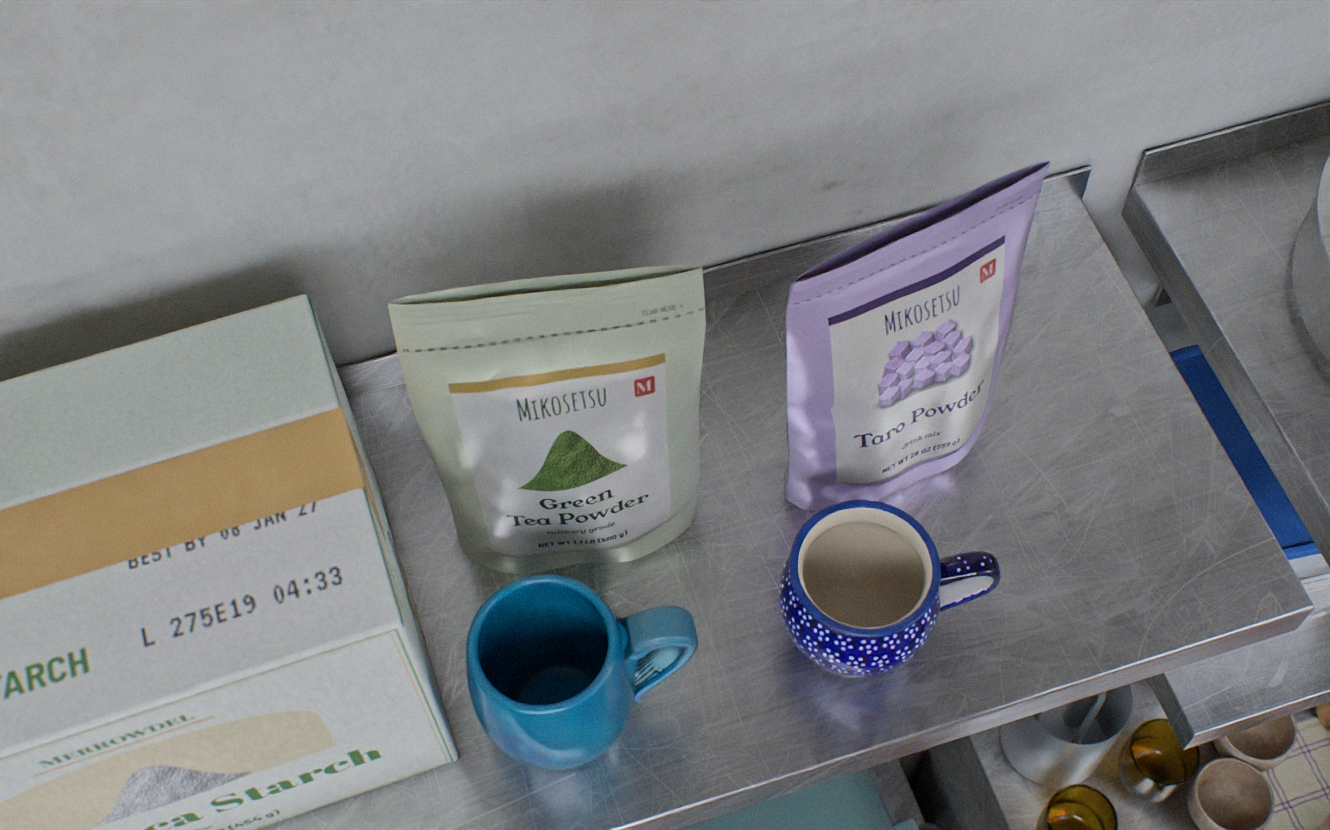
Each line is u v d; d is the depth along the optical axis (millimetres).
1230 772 1764
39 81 731
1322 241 980
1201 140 1076
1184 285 1067
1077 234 1078
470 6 775
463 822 874
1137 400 1009
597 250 975
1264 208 1087
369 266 919
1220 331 1037
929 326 857
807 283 785
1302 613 936
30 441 773
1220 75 1027
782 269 1048
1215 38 991
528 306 781
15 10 694
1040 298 1051
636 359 812
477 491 871
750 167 953
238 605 726
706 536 963
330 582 731
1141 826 1768
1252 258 1065
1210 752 1811
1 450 771
